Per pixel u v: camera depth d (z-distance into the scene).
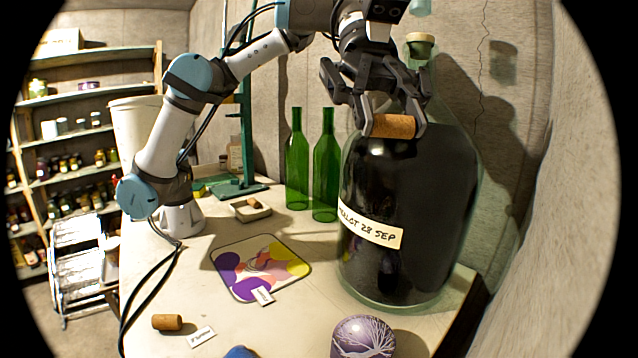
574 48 0.108
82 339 0.807
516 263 0.239
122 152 0.720
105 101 1.434
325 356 0.255
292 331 0.293
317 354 0.258
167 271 0.382
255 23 0.851
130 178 0.334
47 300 0.944
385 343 0.231
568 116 0.133
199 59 0.293
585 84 0.088
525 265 0.180
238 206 0.686
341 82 0.214
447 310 0.313
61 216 1.224
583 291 0.050
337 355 0.222
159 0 1.314
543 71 0.244
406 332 0.284
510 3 0.244
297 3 0.284
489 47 0.303
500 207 0.356
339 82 0.213
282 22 0.305
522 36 0.252
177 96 0.320
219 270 0.409
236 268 0.419
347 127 0.613
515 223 0.336
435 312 0.313
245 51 0.398
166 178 0.371
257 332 0.287
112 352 0.812
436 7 0.350
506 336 0.130
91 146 1.444
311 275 0.413
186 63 0.291
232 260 0.442
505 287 0.247
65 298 0.933
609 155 0.054
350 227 0.324
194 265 0.418
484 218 0.384
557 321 0.061
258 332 0.287
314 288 0.380
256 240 0.518
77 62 1.127
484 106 0.344
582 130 0.094
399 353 0.251
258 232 0.556
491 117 0.338
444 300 0.335
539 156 0.284
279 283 0.387
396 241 0.273
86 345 0.784
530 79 0.266
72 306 0.943
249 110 0.768
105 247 0.794
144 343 0.234
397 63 0.231
